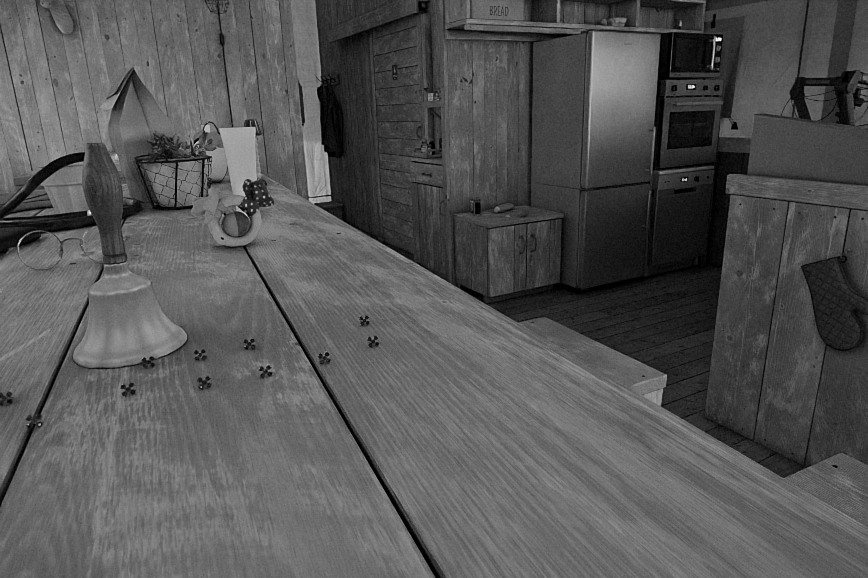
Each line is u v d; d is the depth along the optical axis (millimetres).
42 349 466
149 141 1121
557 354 422
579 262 3963
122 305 432
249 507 269
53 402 376
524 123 4187
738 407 2271
